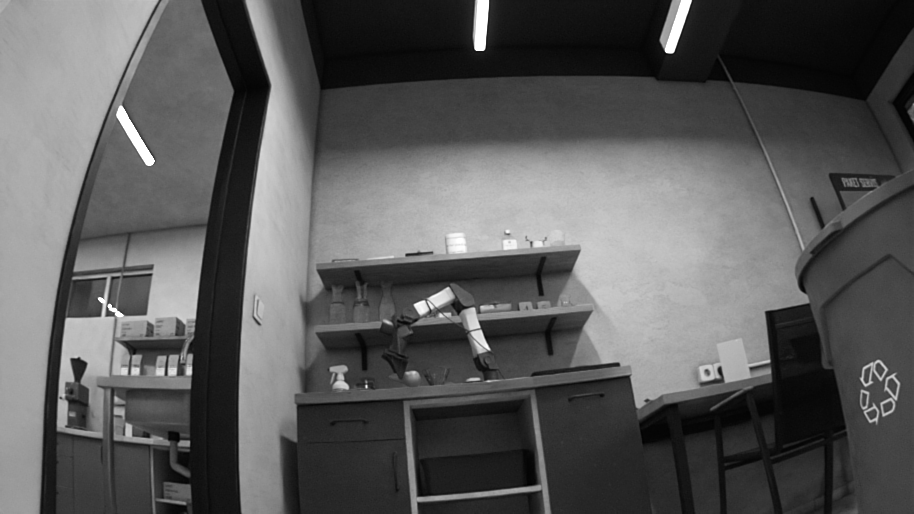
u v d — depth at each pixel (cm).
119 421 350.5
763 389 207.0
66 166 73.1
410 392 200.8
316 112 319.0
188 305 411.4
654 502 228.1
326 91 334.1
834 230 100.8
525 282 277.8
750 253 290.6
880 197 91.1
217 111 328.5
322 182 301.7
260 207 200.0
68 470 279.3
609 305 273.5
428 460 198.7
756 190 311.7
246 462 155.4
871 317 93.8
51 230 68.5
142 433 310.5
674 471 235.0
